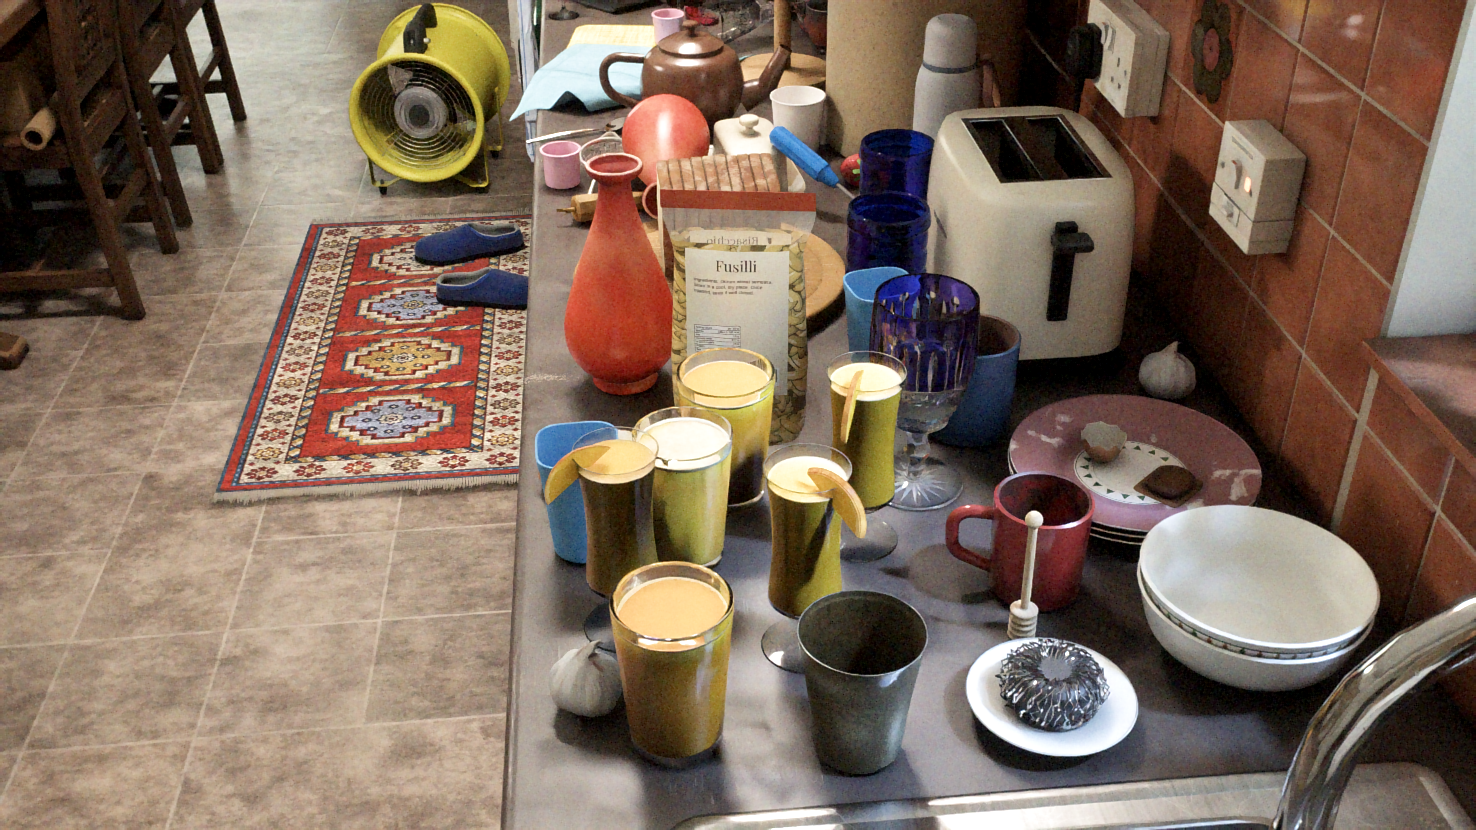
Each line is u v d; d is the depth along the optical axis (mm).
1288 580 1082
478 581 2598
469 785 2189
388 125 3904
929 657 1064
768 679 1045
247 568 2634
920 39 1721
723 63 1867
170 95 4579
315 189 4065
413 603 2548
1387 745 988
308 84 4784
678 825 927
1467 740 992
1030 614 1064
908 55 1734
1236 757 979
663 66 1861
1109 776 965
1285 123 1226
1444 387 1034
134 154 3578
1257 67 1268
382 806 2156
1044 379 1395
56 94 3275
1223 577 1093
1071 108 1777
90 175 3231
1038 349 1361
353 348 3297
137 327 3397
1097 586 1131
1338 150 1136
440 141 4142
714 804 946
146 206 3668
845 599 970
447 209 3947
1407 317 1089
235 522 2752
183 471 2897
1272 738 994
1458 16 969
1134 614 1103
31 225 3655
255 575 2617
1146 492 1200
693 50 1859
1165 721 1008
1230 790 951
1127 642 1076
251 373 3217
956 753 983
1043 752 957
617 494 997
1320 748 598
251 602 2554
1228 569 1096
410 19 4109
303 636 2477
